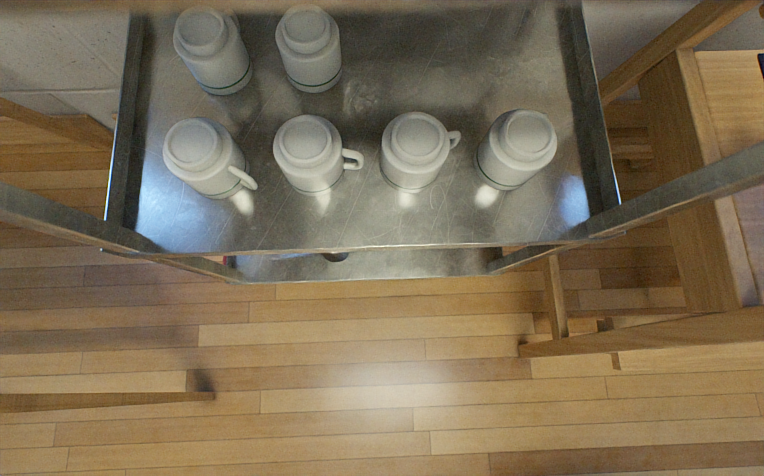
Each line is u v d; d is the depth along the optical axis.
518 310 0.846
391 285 0.855
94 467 0.766
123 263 0.859
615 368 0.536
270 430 0.785
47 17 0.564
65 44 0.619
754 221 0.351
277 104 0.425
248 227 0.393
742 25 0.633
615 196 0.382
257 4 0.087
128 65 0.411
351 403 0.799
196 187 0.366
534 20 0.454
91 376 0.804
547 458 0.780
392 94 0.430
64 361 0.810
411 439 0.785
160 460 0.770
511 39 0.448
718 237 0.353
